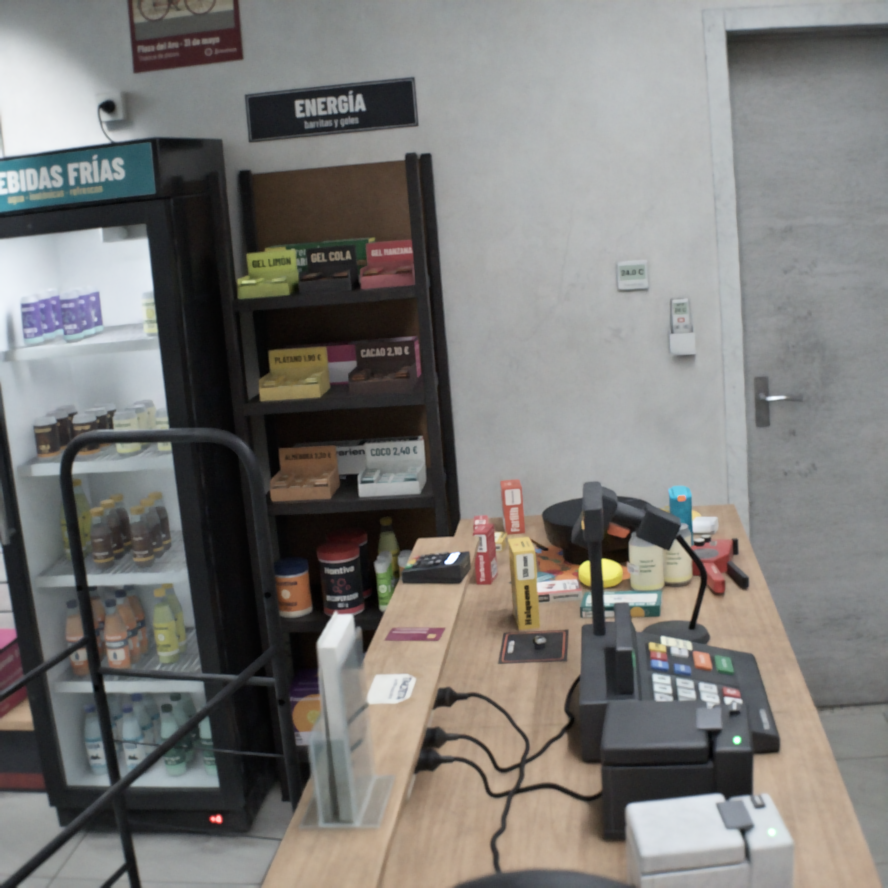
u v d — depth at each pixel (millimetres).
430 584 2189
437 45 3544
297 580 3591
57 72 3667
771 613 2318
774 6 3417
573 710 1986
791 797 1640
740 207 3703
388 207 3650
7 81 3688
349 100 3596
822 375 3778
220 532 3423
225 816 3467
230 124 3649
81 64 3655
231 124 3649
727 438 3680
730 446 3684
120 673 2852
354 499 3494
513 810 1684
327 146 3634
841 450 3817
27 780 3814
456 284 3678
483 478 3787
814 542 3884
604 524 2177
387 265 3506
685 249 3590
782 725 1857
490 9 3508
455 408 3753
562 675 2129
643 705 1660
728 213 3549
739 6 3435
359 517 3848
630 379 3682
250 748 3555
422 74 3565
